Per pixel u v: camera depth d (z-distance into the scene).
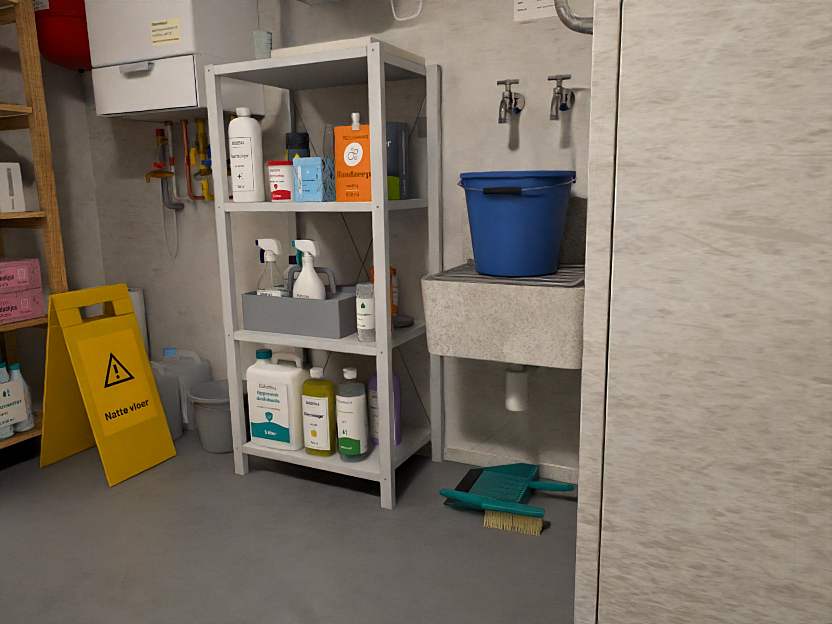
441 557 1.536
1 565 1.535
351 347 1.730
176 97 1.925
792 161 0.405
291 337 1.822
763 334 0.429
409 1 1.872
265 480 1.958
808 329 0.417
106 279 2.667
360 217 2.075
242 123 1.781
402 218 2.008
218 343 2.451
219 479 1.970
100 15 2.002
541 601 1.367
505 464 1.989
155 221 2.483
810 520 0.437
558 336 1.515
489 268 1.602
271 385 1.900
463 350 1.636
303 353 2.234
